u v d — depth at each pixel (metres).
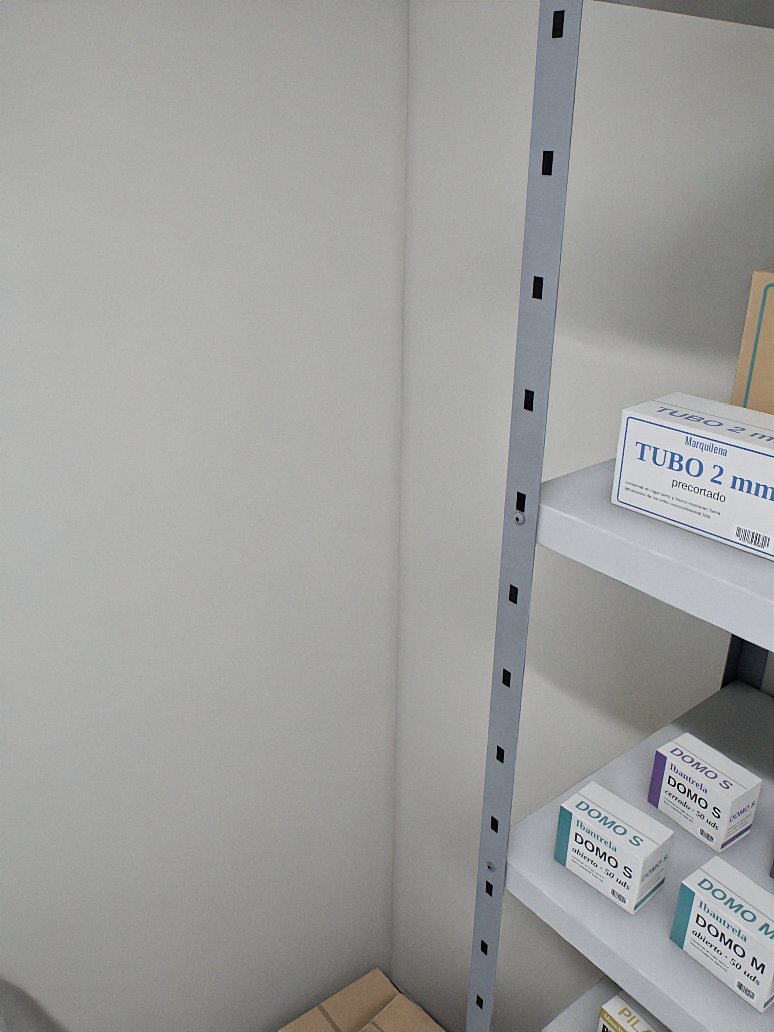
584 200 1.035
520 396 0.602
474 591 1.380
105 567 1.165
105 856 1.324
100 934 1.369
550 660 1.281
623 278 1.020
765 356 0.657
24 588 1.102
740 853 0.766
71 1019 1.388
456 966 1.713
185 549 1.236
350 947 1.813
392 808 1.747
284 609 1.391
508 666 0.685
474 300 1.220
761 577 0.519
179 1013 1.546
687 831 0.790
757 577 0.519
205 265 1.114
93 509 1.127
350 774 1.629
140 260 1.059
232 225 1.120
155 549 1.205
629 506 0.608
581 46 0.985
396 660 1.605
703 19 0.869
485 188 1.152
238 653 1.360
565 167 0.526
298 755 1.522
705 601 0.528
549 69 0.517
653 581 0.556
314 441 1.319
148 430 1.140
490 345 1.217
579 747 1.279
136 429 1.128
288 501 1.325
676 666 1.101
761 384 0.665
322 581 1.423
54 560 1.115
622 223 1.002
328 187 1.191
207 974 1.559
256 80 1.076
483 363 1.237
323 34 1.112
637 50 0.933
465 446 1.311
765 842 0.778
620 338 1.044
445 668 1.492
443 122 1.181
